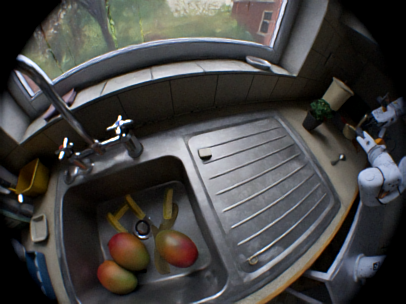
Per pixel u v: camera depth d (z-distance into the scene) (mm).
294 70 411
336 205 263
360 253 164
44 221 166
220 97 412
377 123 195
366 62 360
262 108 477
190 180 299
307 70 393
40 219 171
